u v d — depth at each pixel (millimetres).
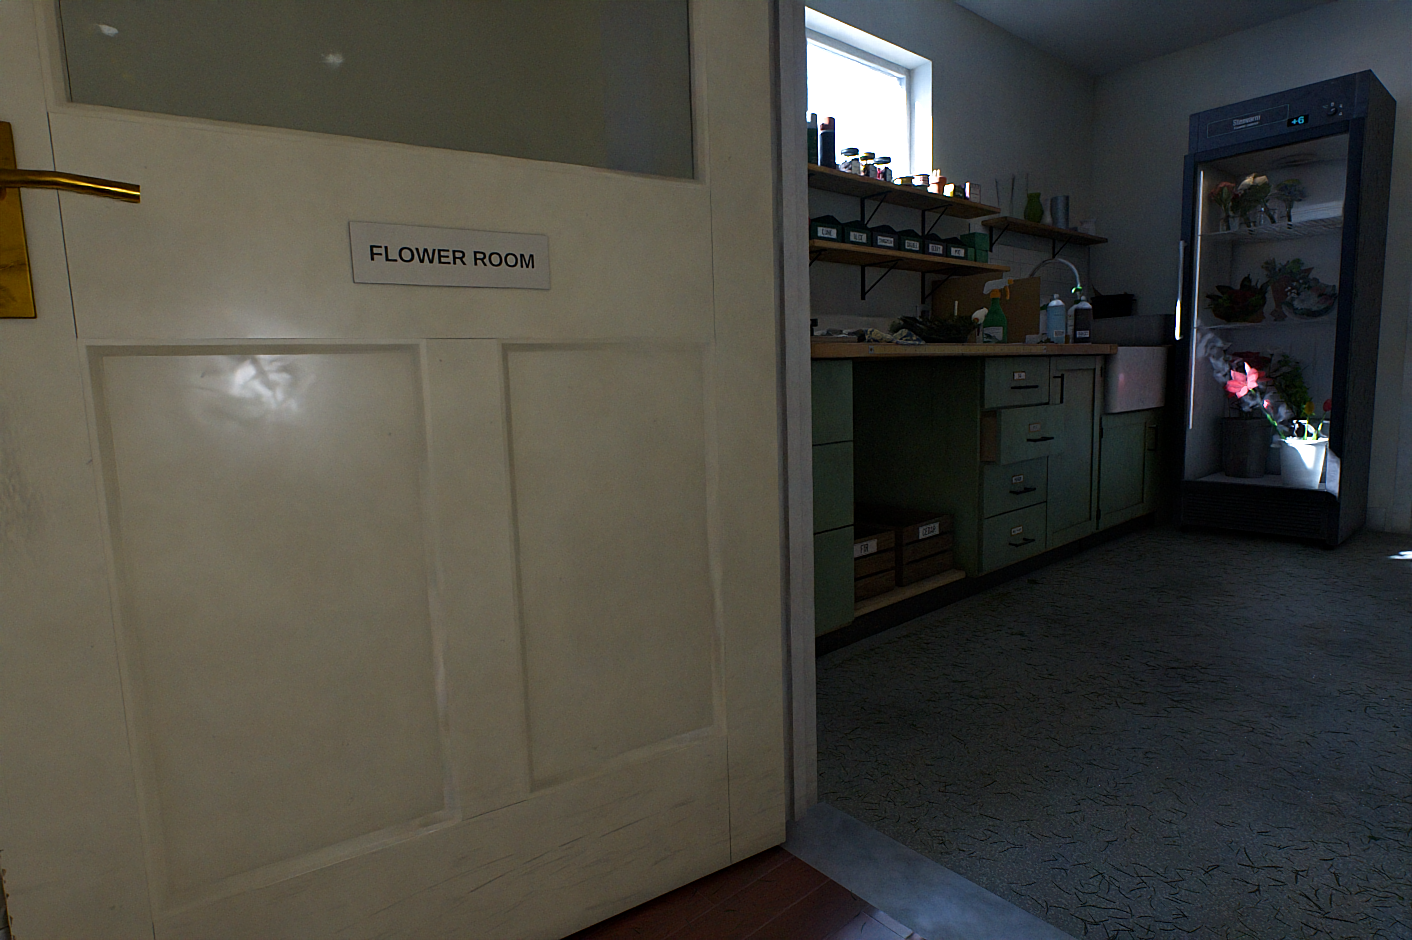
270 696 876
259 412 847
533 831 1050
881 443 2848
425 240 908
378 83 1239
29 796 759
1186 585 2731
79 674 772
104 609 778
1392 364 3385
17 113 712
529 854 1050
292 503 871
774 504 1222
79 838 784
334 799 922
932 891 1168
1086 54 3905
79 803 781
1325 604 2472
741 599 1204
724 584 1184
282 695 883
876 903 1151
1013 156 3717
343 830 931
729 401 1160
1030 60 3759
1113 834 1303
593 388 1054
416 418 933
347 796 930
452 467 951
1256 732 1641
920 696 1877
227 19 1099
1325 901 1126
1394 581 2698
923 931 1090
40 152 723
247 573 854
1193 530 3605
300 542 879
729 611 1193
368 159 871
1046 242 3981
